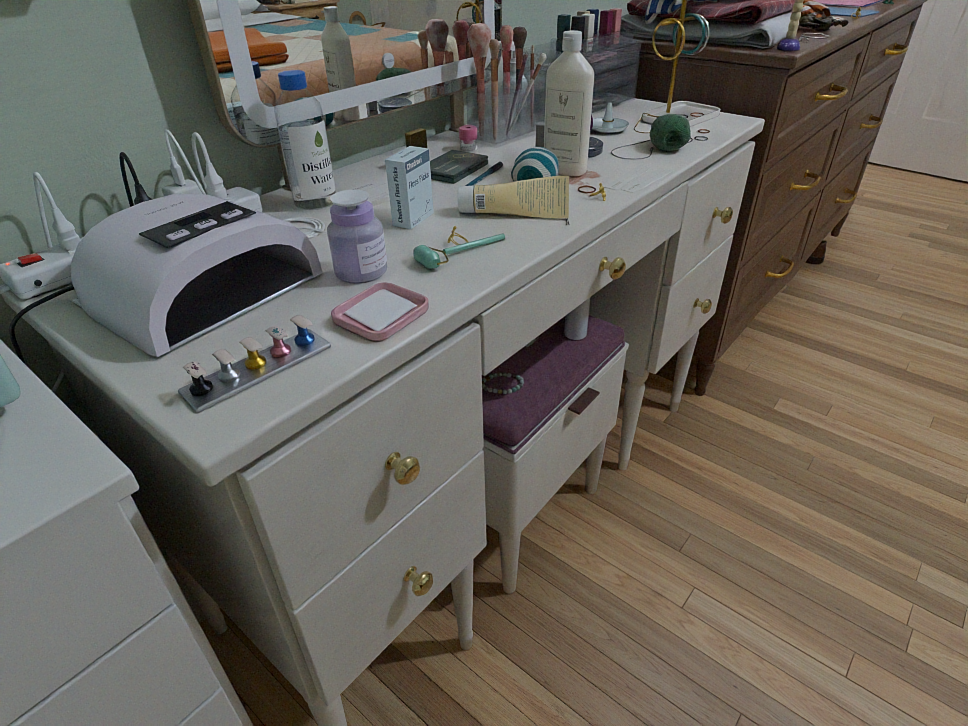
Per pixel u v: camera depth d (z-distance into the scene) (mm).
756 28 1201
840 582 1215
